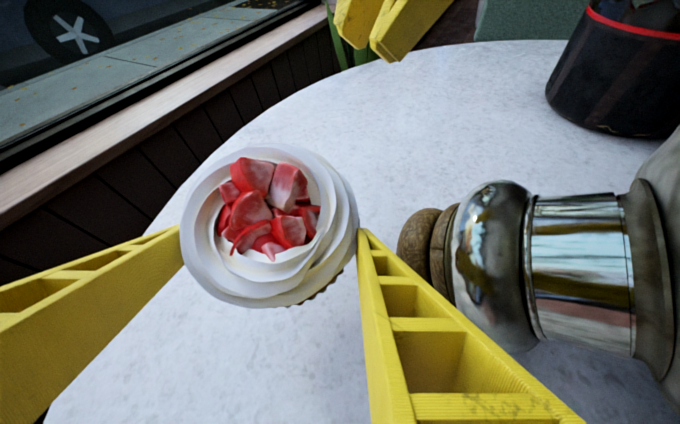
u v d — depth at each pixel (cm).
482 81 28.6
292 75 107.2
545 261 7.5
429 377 5.0
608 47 18.1
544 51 32.2
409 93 28.2
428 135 23.1
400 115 25.5
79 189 57.4
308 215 8.6
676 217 5.6
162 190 74.1
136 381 12.4
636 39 16.7
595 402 10.5
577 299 6.9
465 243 8.5
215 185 8.5
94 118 64.3
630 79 17.8
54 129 60.2
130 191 66.7
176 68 79.2
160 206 75.2
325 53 122.5
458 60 32.6
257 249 7.7
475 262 8.1
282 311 14.0
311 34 104.4
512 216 8.3
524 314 7.9
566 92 21.8
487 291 7.9
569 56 21.3
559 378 11.1
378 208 18.1
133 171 65.8
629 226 6.6
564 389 10.9
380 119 25.4
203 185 8.3
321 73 124.9
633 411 10.3
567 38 61.6
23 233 51.8
